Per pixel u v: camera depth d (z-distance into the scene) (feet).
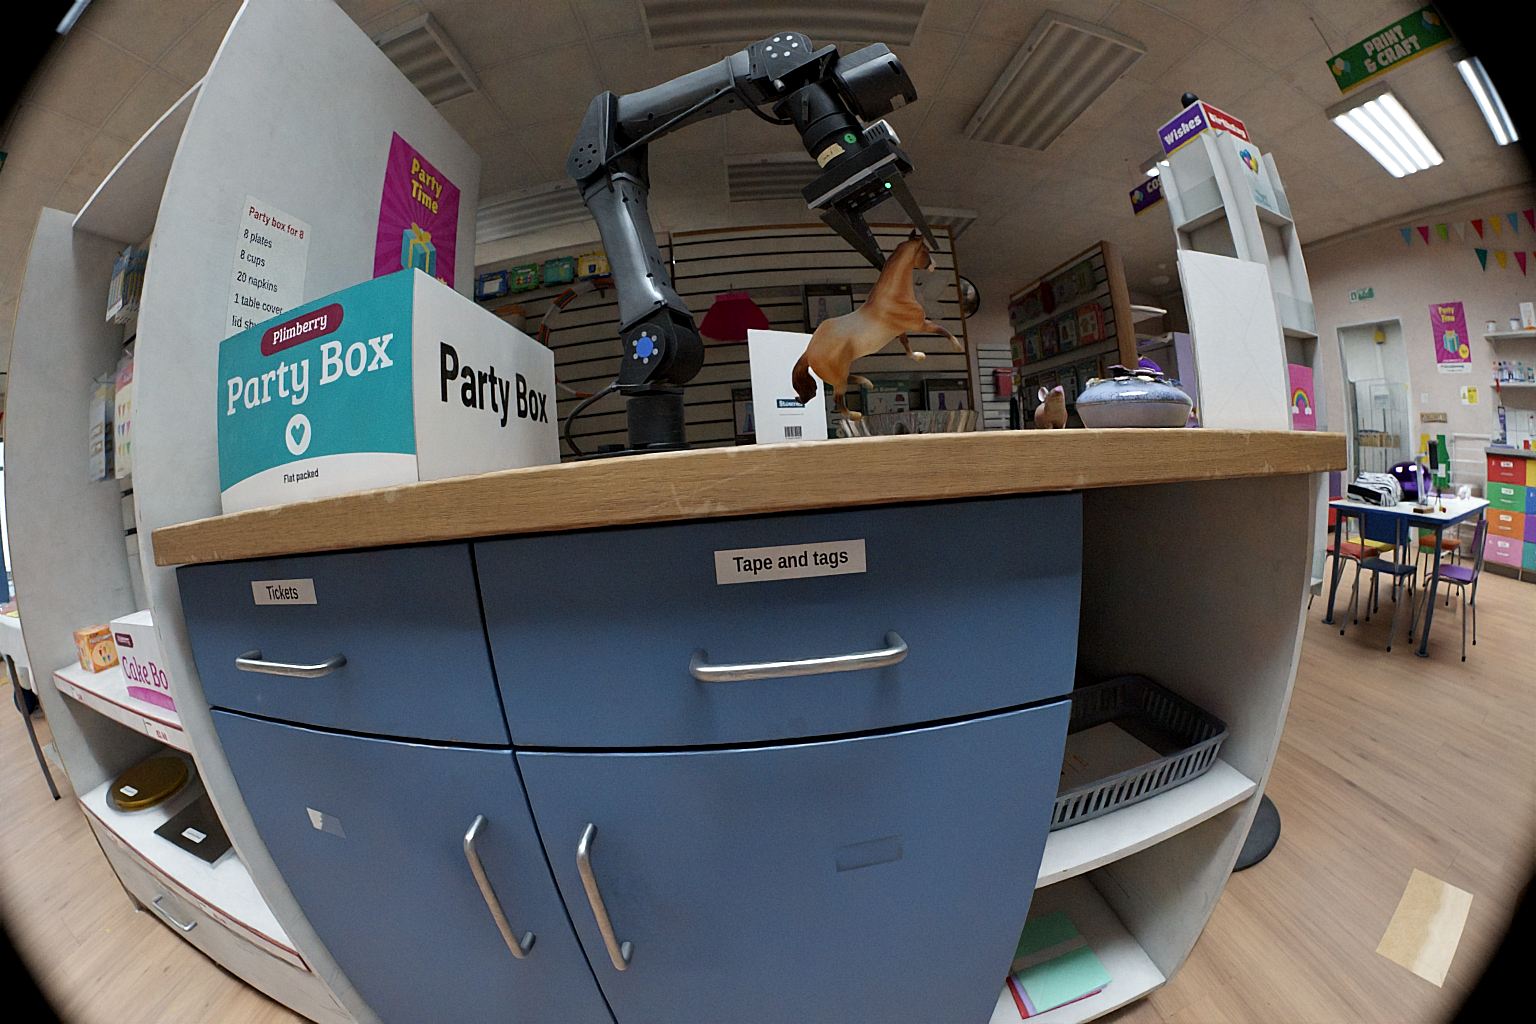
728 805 1.105
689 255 8.621
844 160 1.370
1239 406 1.227
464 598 1.041
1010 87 6.509
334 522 0.944
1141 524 2.133
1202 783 1.403
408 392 1.216
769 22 5.349
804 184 10.780
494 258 13.022
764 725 1.082
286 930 1.121
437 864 1.130
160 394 0.991
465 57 5.069
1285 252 1.964
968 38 5.602
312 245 1.737
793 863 1.130
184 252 0.970
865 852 1.130
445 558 1.031
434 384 1.331
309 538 0.947
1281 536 1.259
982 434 0.951
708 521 1.036
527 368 2.111
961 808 1.121
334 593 1.036
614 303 8.737
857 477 0.954
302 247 1.666
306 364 1.180
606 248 1.701
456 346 1.461
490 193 9.473
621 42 5.665
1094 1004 1.453
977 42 5.664
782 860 1.128
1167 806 1.364
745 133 8.806
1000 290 18.013
